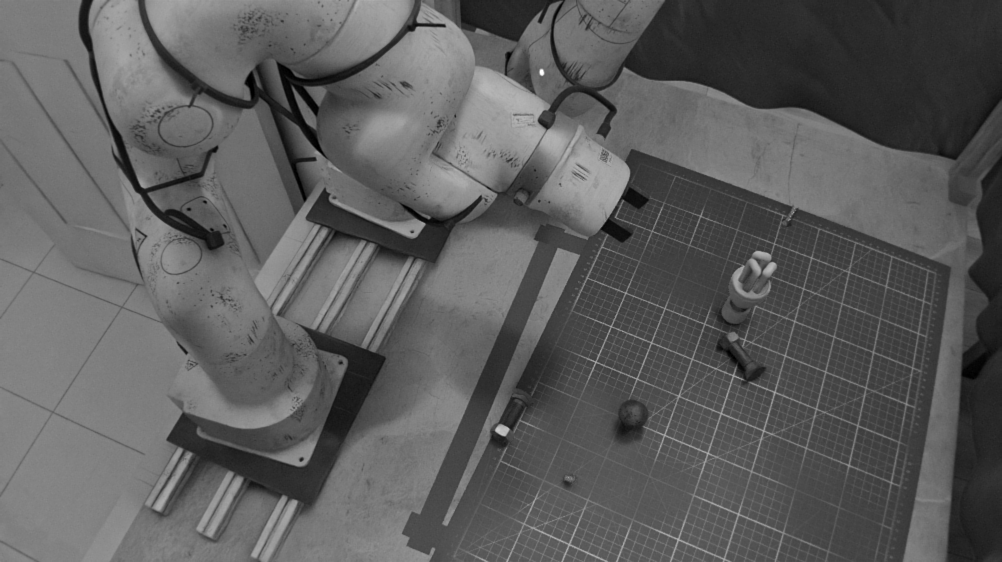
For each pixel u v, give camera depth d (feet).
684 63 3.388
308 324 2.784
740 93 3.377
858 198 3.113
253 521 2.390
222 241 1.765
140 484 2.458
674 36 3.254
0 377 5.468
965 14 2.613
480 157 1.773
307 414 2.335
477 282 2.884
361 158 1.535
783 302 2.825
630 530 2.370
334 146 1.535
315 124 3.639
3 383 5.441
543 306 2.828
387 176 1.581
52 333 5.681
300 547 2.347
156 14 1.190
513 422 2.515
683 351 2.715
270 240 4.601
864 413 2.578
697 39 3.261
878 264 2.919
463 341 2.748
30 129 4.235
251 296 1.877
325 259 2.940
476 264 2.928
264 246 4.693
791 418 2.572
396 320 2.767
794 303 2.823
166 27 1.182
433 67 1.482
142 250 1.796
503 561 2.319
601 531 2.369
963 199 3.063
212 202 1.895
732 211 3.058
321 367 2.381
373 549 2.347
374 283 2.881
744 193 3.109
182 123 1.271
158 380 5.476
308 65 1.335
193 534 2.362
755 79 3.265
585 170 1.813
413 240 2.884
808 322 2.778
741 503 2.413
